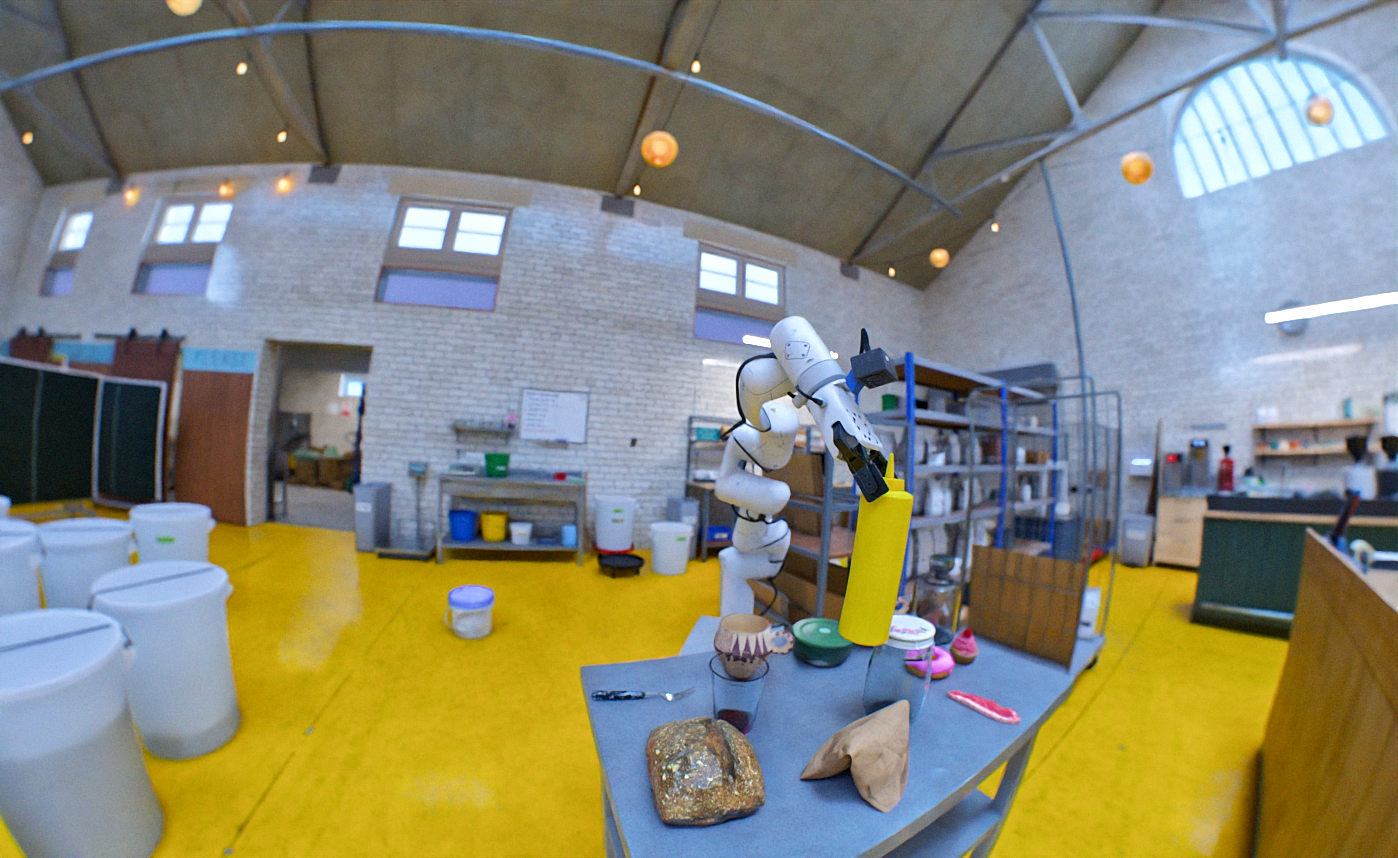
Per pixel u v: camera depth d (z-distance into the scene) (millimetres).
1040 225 4848
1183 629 1548
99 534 722
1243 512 1352
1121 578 2797
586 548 4470
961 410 2374
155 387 2283
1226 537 1455
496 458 3771
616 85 3742
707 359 5389
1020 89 3713
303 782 732
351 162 3612
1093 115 3603
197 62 1703
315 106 2833
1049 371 4689
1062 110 3861
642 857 290
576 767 1220
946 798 339
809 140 4595
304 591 2117
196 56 1646
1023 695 516
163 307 2559
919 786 369
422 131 3627
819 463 2059
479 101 3540
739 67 3711
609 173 4715
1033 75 3490
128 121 1592
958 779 365
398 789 883
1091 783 791
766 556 1072
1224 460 2324
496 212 4497
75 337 1795
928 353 7220
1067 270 3079
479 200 4310
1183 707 917
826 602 1849
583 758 1279
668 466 5104
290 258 3356
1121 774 762
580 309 4774
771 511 881
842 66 3717
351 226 3675
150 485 2206
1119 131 3296
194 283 2911
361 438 4229
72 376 1338
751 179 5060
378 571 2876
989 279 5875
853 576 466
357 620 1975
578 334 4753
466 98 3466
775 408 782
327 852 537
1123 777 744
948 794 343
